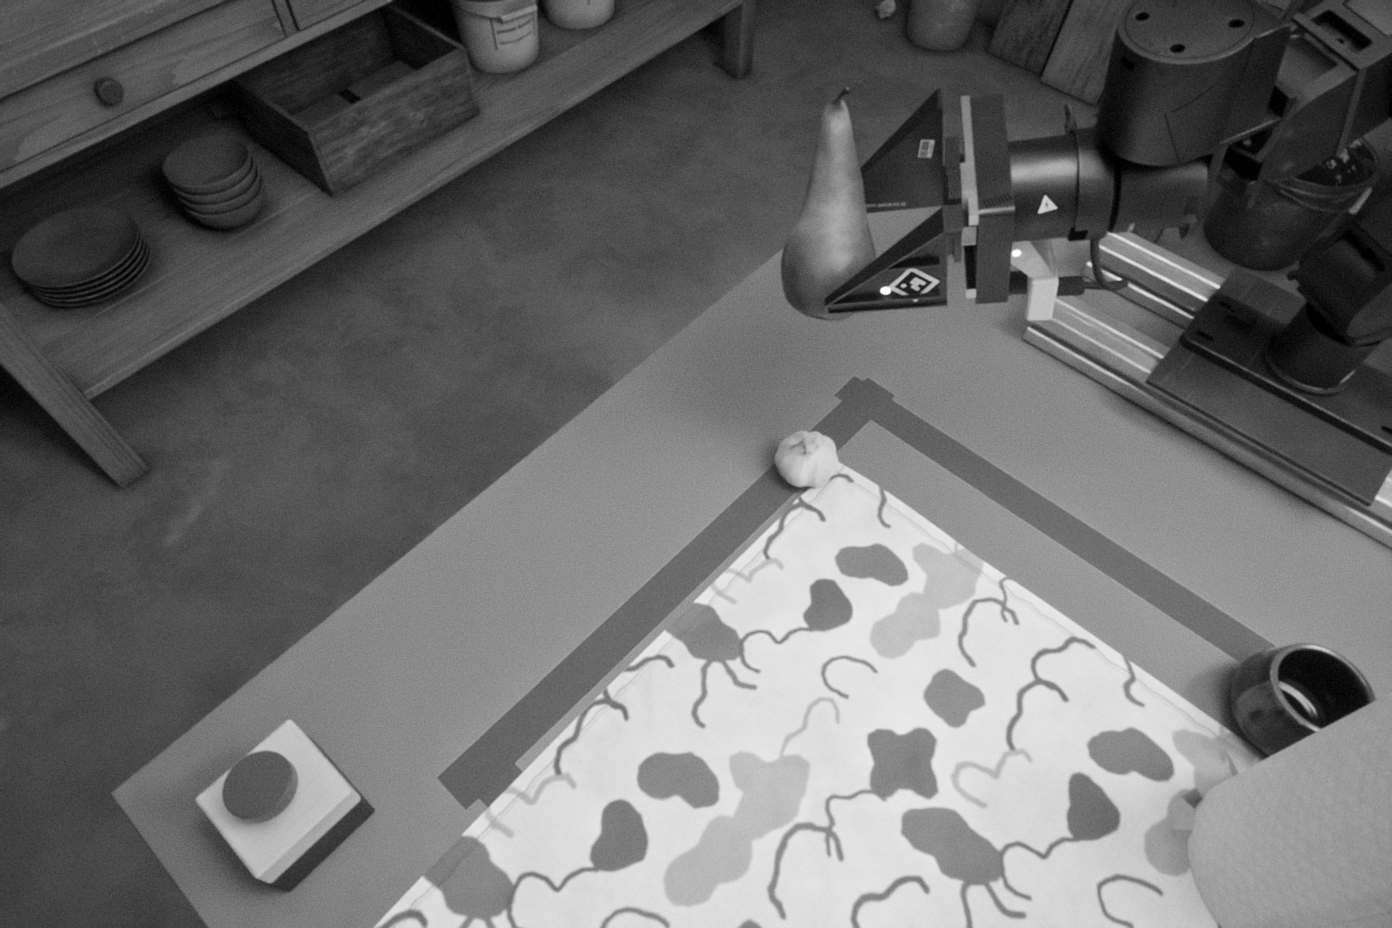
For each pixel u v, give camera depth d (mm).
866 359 822
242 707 630
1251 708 600
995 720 630
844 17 2712
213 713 628
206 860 573
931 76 2539
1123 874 574
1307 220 1958
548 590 685
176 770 605
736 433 772
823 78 2528
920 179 559
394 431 1807
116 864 1342
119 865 1342
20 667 1516
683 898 563
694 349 826
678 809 594
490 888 565
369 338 1949
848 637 665
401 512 1698
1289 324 729
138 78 1336
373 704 633
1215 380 751
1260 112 433
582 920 555
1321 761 468
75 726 1460
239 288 1697
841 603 680
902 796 600
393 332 1960
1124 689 644
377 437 1798
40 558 1634
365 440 1793
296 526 1678
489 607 676
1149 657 659
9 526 1672
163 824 585
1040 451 765
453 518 720
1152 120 426
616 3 2291
